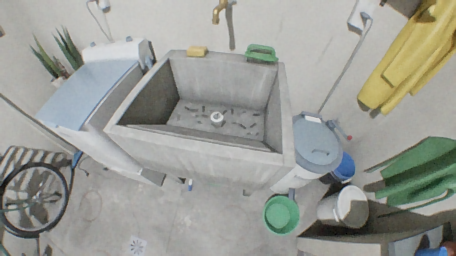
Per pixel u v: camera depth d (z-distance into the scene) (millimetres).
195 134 488
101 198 932
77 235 704
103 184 1001
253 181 517
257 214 1043
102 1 380
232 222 997
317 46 559
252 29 553
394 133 725
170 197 1047
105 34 528
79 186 935
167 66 629
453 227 220
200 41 626
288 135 415
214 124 757
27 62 444
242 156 366
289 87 791
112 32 560
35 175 634
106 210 890
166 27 564
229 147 377
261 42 600
